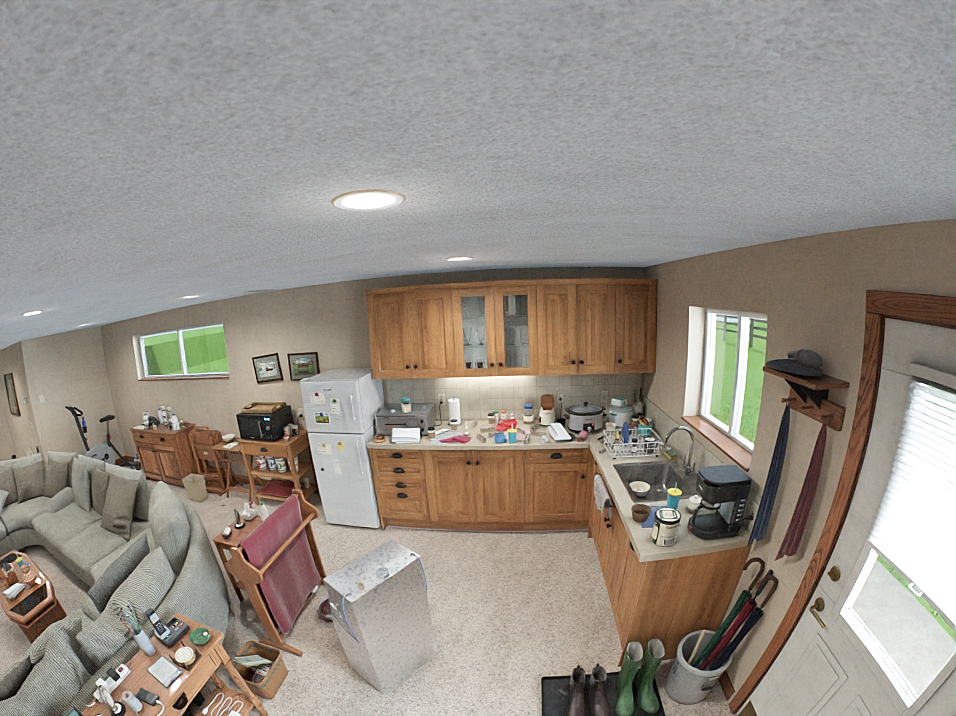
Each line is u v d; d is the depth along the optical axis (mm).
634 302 2890
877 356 720
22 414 2775
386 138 507
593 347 3007
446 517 3179
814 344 1066
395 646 1618
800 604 938
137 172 380
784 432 1194
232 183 563
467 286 3014
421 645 1786
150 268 1126
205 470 3916
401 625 1650
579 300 2940
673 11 195
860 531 733
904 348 604
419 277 3367
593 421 3011
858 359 822
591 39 264
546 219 1202
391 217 1064
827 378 947
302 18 203
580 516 3040
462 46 286
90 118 198
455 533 3230
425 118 452
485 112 443
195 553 1752
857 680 478
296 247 1358
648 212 1035
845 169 400
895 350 645
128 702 585
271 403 3719
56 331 2799
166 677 829
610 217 1143
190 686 896
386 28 244
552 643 1927
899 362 629
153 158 361
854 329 834
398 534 3224
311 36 233
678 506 1827
